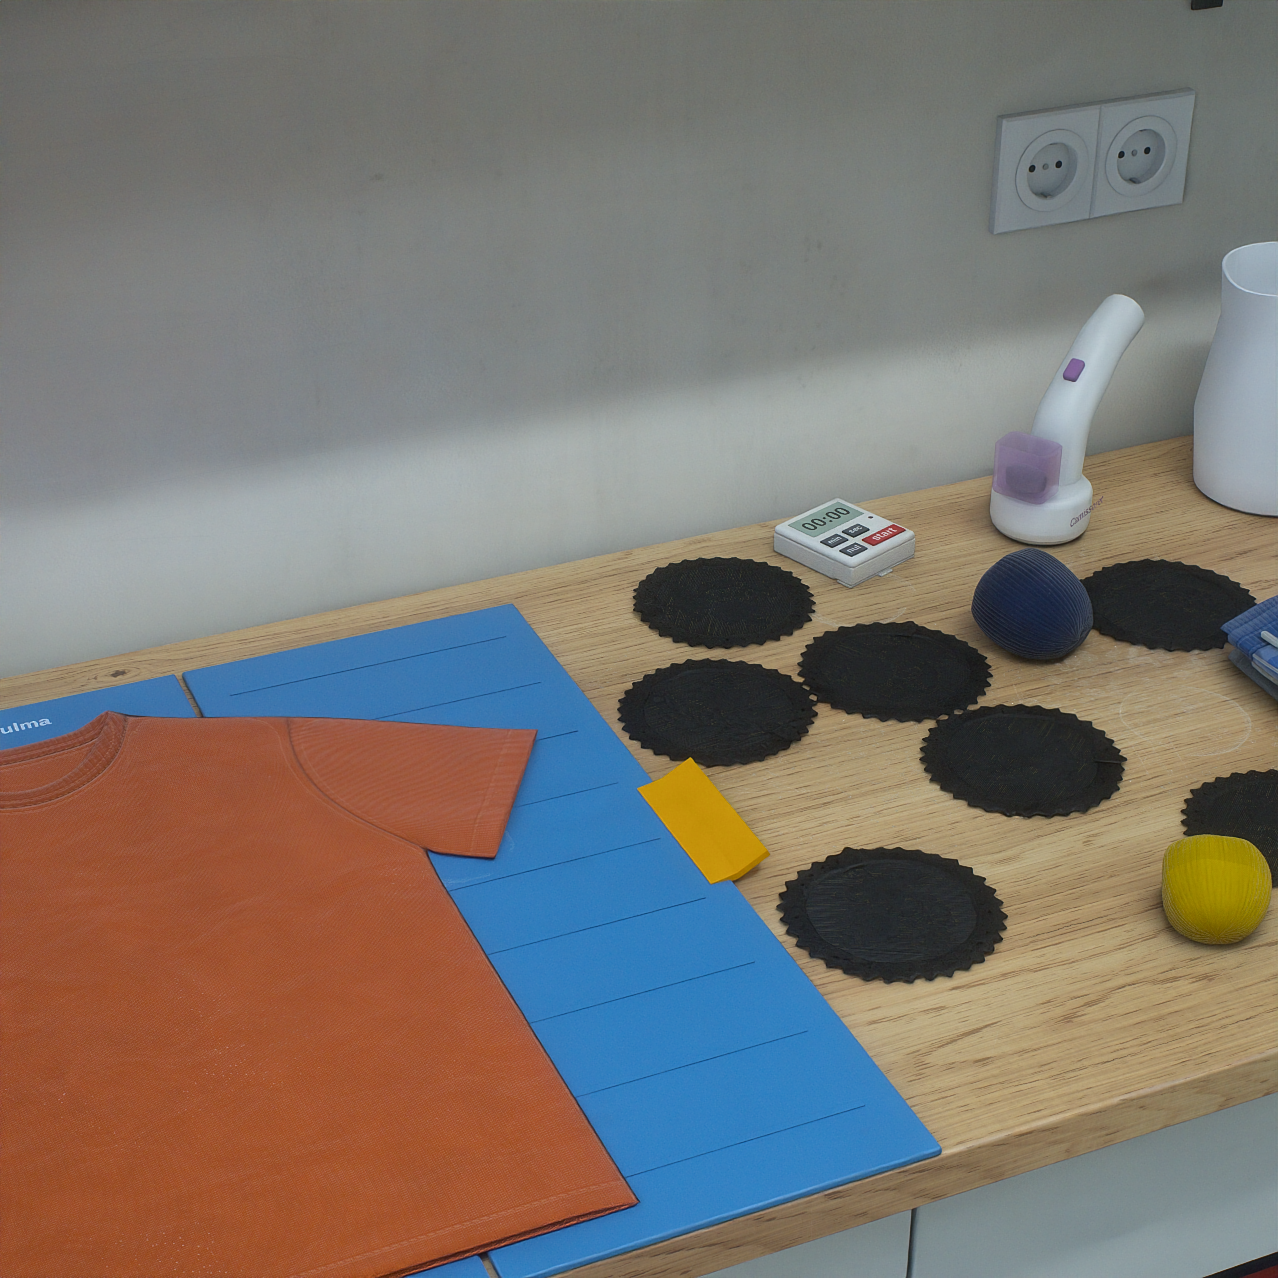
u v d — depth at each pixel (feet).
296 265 4.854
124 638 5.092
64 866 4.350
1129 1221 4.132
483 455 5.233
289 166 4.751
